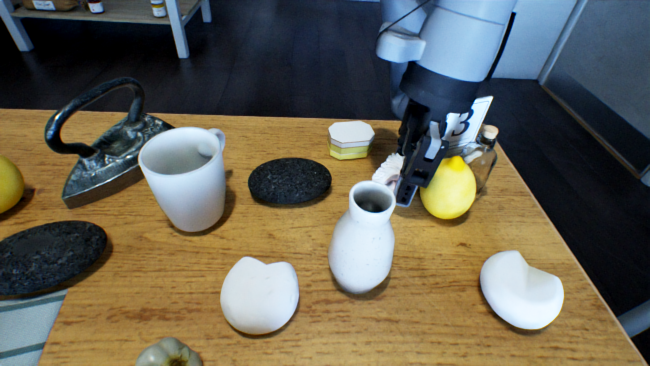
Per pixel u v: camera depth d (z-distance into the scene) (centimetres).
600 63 186.6
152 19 209.3
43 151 43.2
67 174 40.5
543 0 203.3
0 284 27.4
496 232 38.6
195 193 30.5
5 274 27.7
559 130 190.6
